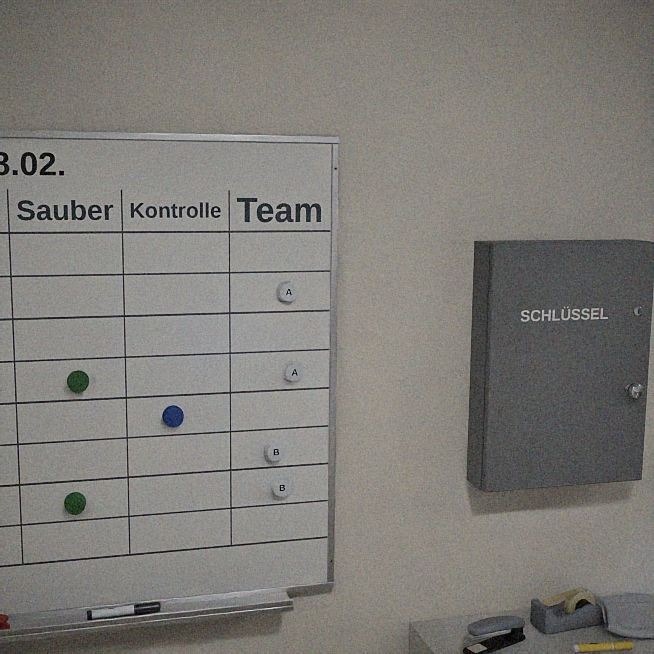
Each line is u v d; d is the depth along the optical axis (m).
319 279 1.846
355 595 1.986
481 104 1.896
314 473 1.903
